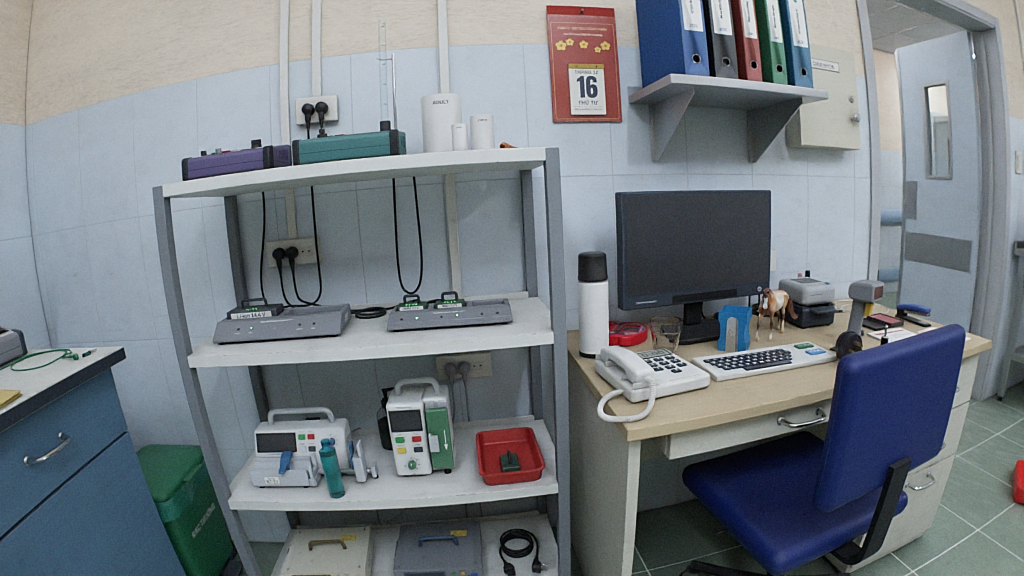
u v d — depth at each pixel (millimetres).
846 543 789
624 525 891
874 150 1501
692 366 995
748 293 1330
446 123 1092
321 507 1028
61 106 1088
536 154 956
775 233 1504
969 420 1750
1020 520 1019
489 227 1371
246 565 1030
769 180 1468
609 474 989
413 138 1297
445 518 1520
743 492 975
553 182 970
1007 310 1824
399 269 1318
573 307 1447
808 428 1331
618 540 934
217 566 1207
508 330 1055
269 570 1305
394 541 1379
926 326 1153
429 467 1136
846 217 1539
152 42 1116
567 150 1362
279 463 1096
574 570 1348
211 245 1261
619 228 1232
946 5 1456
